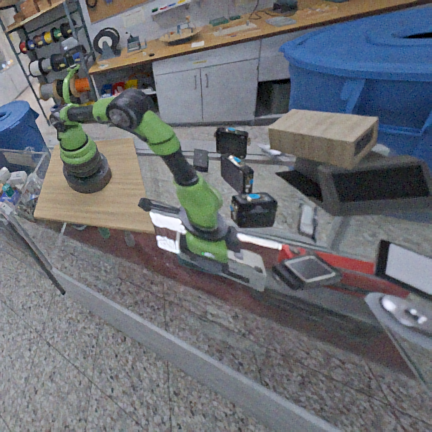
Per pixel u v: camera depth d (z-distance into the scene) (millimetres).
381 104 699
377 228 848
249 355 503
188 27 1633
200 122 1736
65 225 1022
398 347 439
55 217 577
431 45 656
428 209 310
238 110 1497
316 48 884
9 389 884
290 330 510
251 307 565
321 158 355
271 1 1477
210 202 287
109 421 719
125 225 477
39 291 1162
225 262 300
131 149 686
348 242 847
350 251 825
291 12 1270
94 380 810
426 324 235
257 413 560
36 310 1090
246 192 432
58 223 1349
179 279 675
